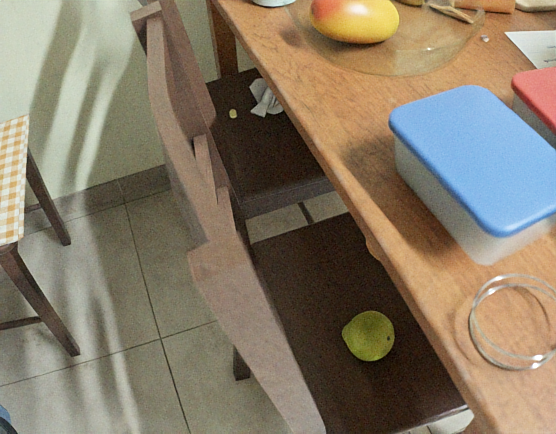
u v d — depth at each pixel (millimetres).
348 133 601
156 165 1585
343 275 847
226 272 314
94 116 1383
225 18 827
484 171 456
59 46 1201
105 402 1174
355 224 915
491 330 429
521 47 718
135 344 1277
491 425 376
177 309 1341
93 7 1167
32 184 1295
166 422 1141
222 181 738
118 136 1459
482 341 423
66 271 1433
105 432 1123
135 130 1468
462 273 469
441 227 505
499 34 743
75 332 1302
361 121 614
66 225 1546
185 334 1293
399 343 762
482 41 728
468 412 1116
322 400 711
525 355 410
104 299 1368
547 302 442
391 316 793
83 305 1357
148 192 1619
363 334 705
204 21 1309
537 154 468
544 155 467
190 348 1267
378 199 533
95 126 1406
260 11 803
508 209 425
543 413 373
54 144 1393
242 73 1229
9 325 1115
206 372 1223
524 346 415
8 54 1155
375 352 705
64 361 1247
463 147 477
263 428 1126
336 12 656
